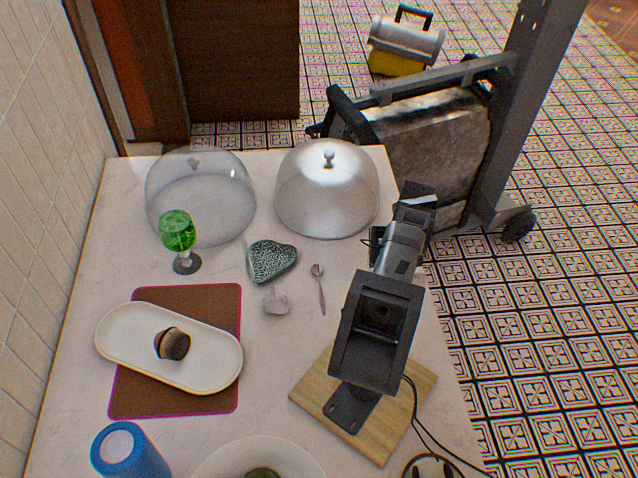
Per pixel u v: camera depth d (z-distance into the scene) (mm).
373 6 4037
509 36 1799
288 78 2759
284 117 2960
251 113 2911
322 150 1182
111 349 959
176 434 865
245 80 2738
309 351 979
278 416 892
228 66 2661
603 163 2804
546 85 1806
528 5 1679
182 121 2686
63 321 1010
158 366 940
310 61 3433
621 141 2946
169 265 1108
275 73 2726
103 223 1184
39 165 950
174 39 2511
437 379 935
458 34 3767
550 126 3022
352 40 3650
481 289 2195
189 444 855
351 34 3710
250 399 911
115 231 1169
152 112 2659
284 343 989
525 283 2225
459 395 929
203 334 987
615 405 1861
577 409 1845
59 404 893
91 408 890
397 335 571
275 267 1110
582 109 3155
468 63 1735
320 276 1093
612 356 1997
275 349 980
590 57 3601
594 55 3622
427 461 842
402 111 1726
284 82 2776
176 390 915
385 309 590
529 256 2331
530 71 1781
